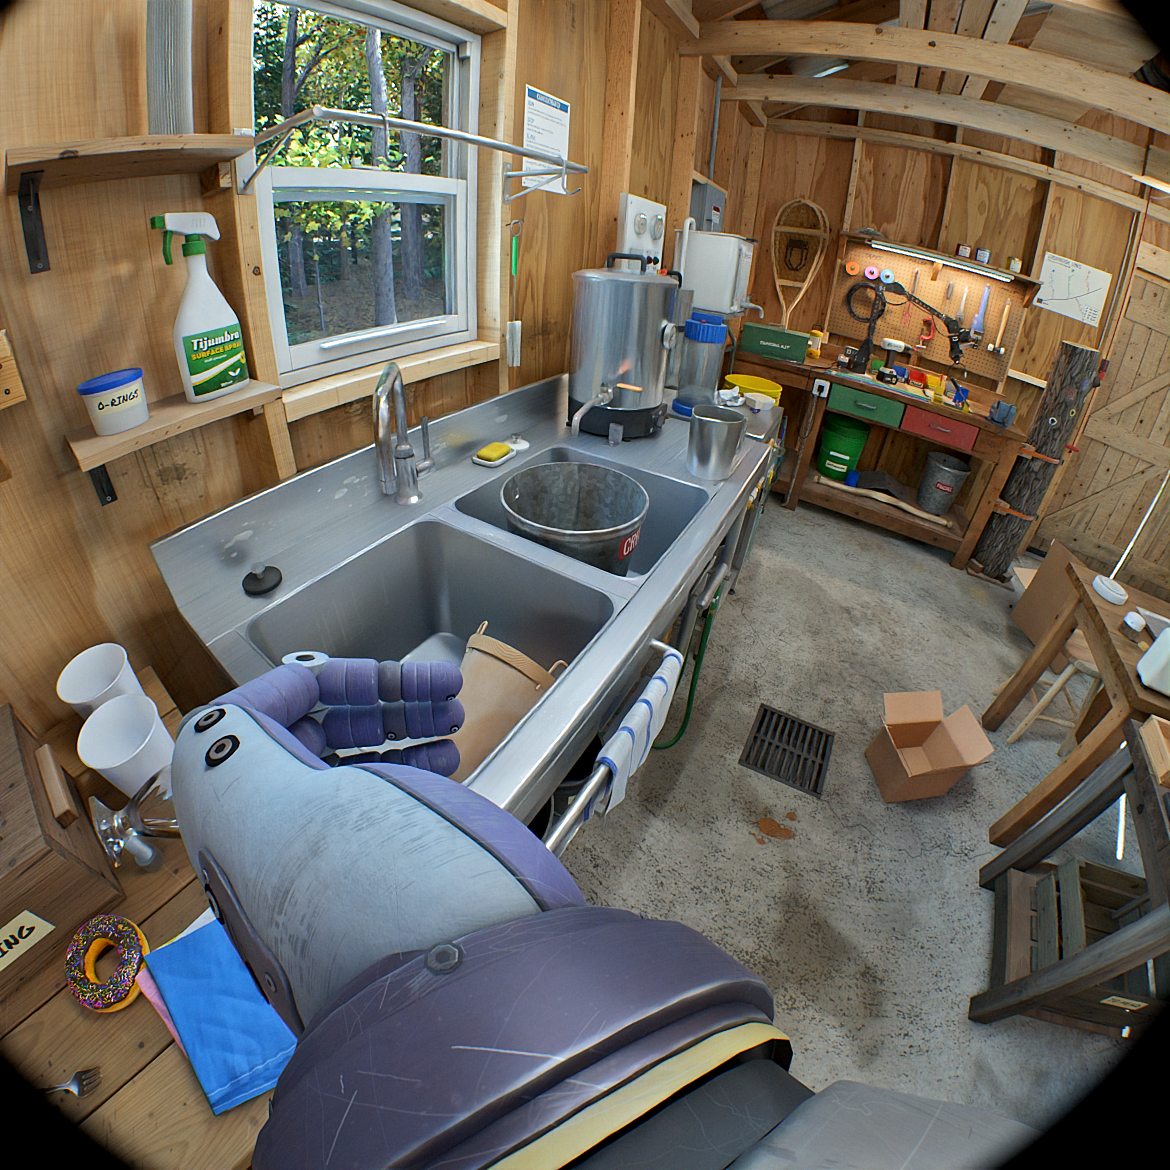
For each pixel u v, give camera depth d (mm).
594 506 1126
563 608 824
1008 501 2181
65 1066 179
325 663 153
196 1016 262
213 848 65
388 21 642
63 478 515
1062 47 703
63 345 460
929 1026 696
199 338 544
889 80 1931
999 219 1979
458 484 1043
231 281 616
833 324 2800
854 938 934
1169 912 357
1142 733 624
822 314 2886
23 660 501
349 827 54
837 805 1287
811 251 2733
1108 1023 455
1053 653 1231
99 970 272
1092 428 2108
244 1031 266
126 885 358
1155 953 352
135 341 551
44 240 382
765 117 2352
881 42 1074
